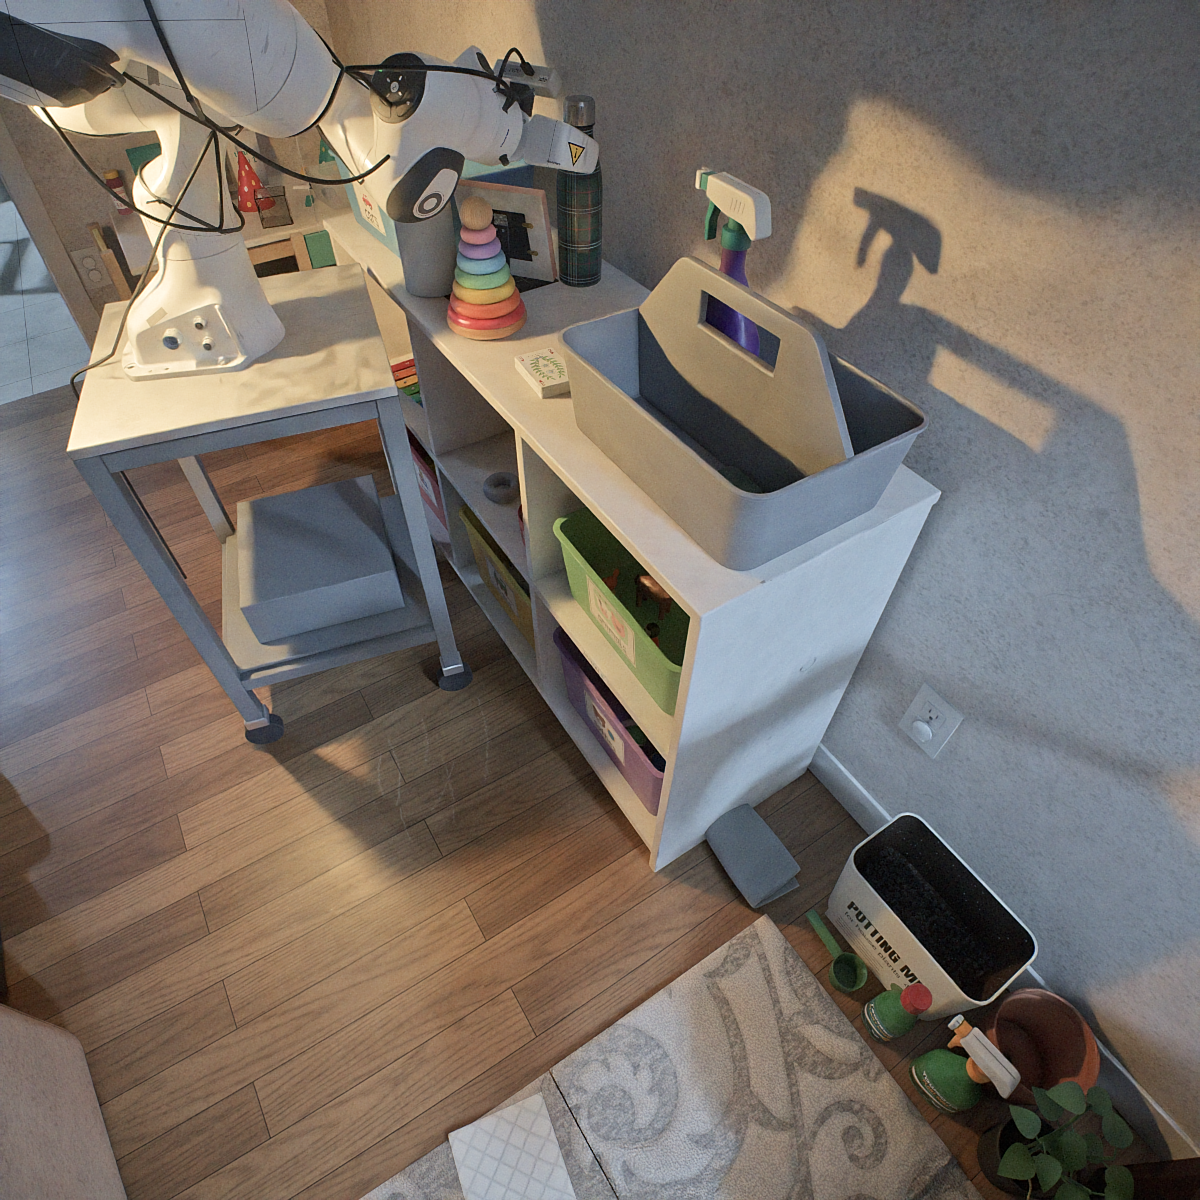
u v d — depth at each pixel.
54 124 0.630
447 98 0.719
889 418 0.757
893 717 1.090
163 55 0.500
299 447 1.992
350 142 0.783
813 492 0.671
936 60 0.637
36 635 1.530
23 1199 0.657
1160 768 0.735
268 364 0.957
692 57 0.887
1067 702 0.807
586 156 0.876
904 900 1.087
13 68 0.460
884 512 0.791
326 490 1.379
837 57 0.720
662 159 1.018
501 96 0.795
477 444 1.378
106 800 1.278
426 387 1.243
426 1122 0.969
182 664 1.487
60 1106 0.812
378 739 1.379
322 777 1.322
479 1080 1.006
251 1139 0.946
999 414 0.739
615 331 0.855
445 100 0.718
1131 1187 0.777
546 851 1.238
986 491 0.791
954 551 0.864
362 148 0.777
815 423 0.679
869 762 1.190
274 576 1.225
